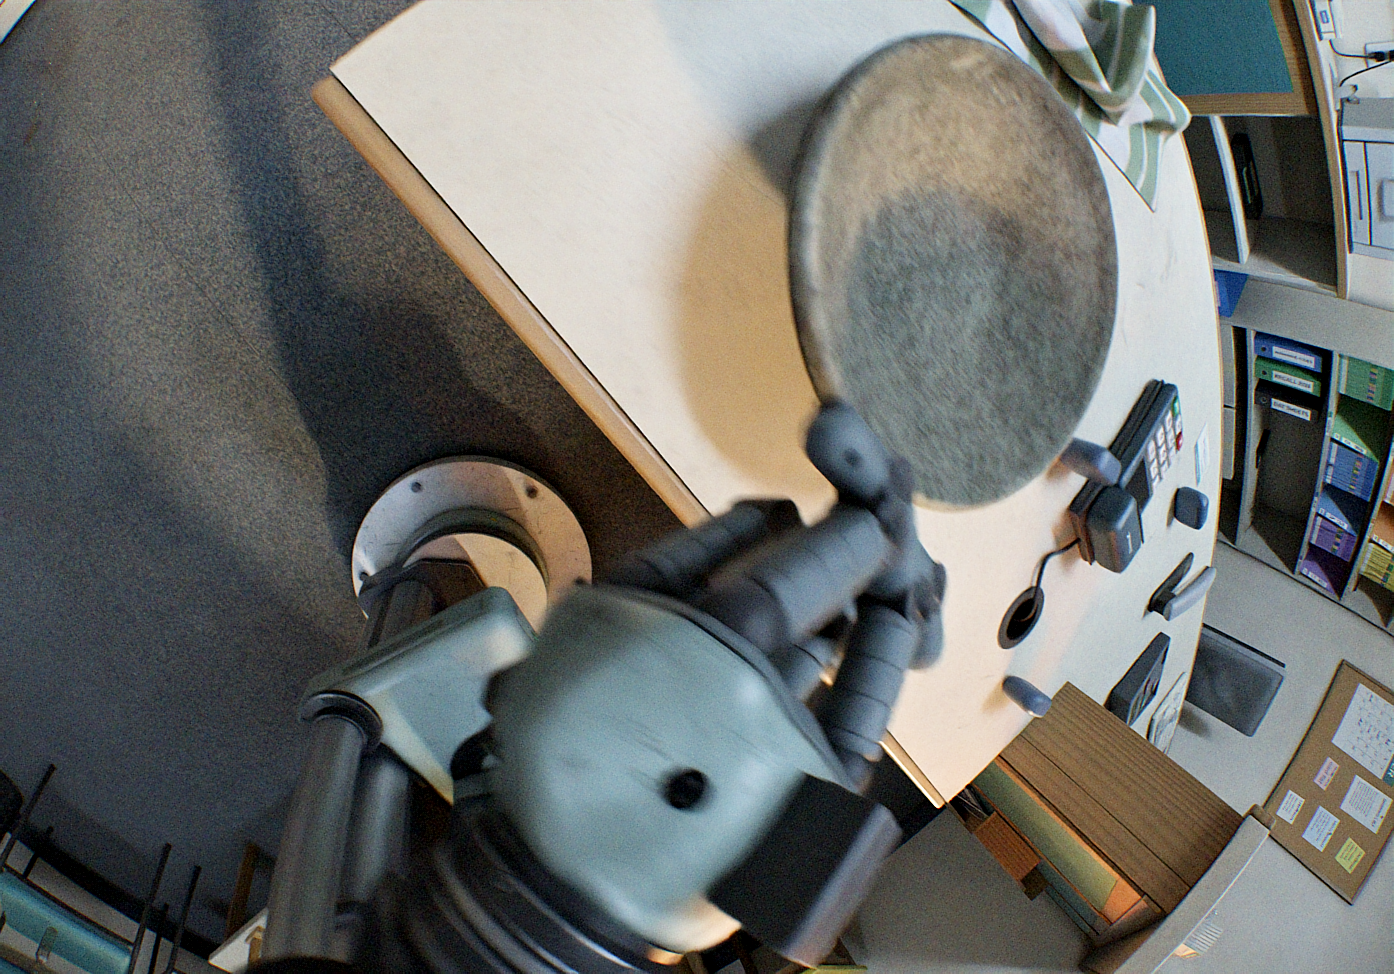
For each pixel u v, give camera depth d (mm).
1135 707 624
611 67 197
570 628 102
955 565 380
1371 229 432
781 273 259
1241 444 1479
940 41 171
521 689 95
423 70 173
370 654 492
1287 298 984
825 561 107
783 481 302
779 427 289
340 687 458
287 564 896
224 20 487
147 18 400
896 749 448
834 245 214
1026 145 227
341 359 816
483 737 161
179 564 811
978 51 179
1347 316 748
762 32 208
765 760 88
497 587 528
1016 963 1267
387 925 78
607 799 83
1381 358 605
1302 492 1347
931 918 1616
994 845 914
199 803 979
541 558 964
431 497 909
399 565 857
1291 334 928
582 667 90
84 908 740
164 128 530
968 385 298
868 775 122
